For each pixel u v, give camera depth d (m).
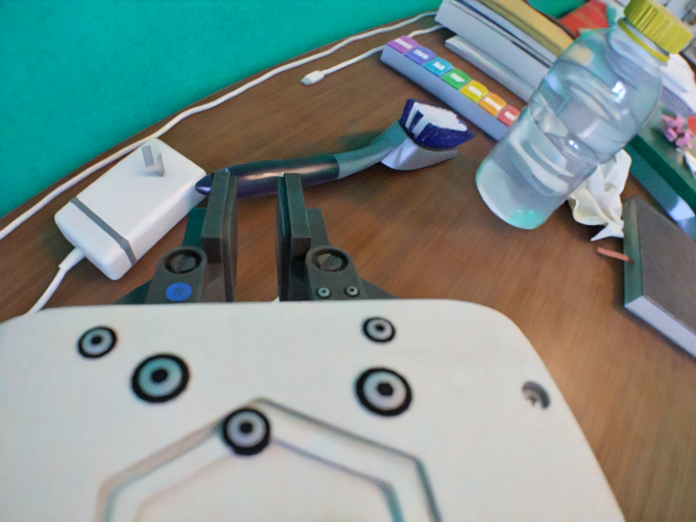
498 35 0.465
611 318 0.329
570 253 0.355
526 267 0.329
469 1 0.471
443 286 0.295
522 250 0.337
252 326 0.056
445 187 0.349
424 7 0.594
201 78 0.343
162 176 0.245
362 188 0.322
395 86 0.411
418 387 0.052
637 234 0.371
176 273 0.085
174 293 0.078
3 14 0.162
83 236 0.211
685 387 0.315
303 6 0.378
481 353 0.059
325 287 0.086
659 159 0.440
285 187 0.117
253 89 0.352
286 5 0.357
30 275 0.216
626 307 0.340
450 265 0.307
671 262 0.359
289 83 0.368
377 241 0.300
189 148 0.298
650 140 0.447
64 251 0.231
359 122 0.363
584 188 0.395
